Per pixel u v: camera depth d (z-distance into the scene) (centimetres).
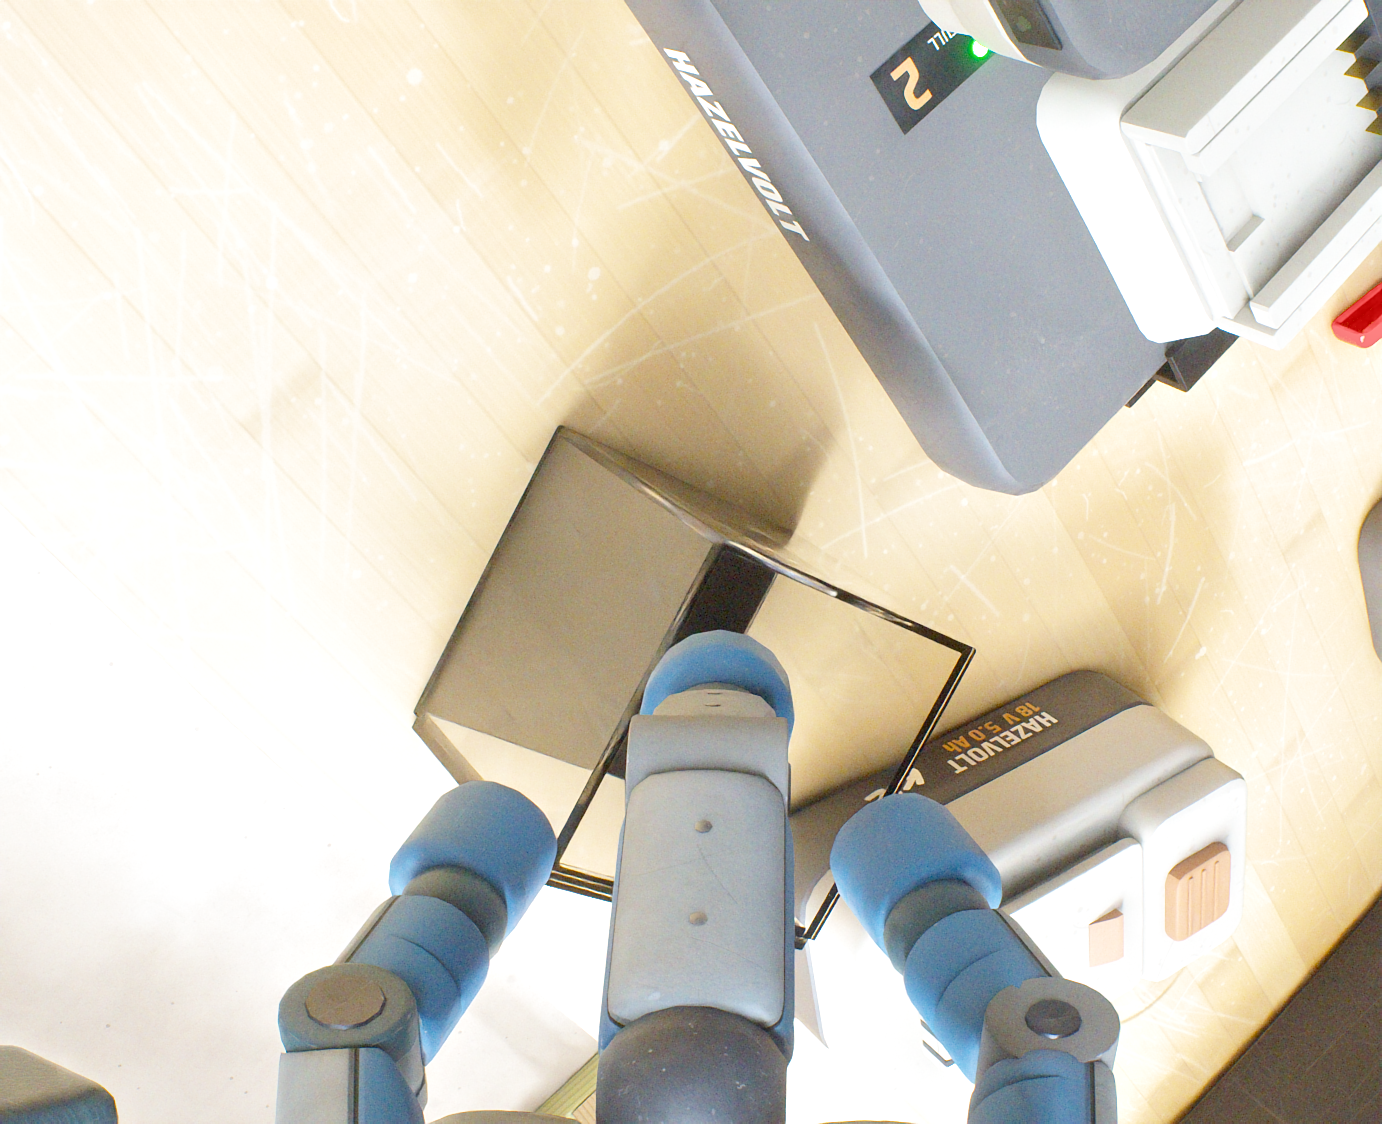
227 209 34.7
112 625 136.1
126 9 32.1
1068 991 25.9
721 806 21.8
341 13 34.4
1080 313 42.4
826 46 36.3
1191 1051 63.2
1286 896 62.5
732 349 42.0
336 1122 23.2
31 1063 15.7
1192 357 44.3
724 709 24.6
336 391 37.3
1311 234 41.6
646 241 39.8
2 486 34.2
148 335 34.8
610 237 39.3
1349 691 59.9
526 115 37.2
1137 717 48.7
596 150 38.4
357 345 37.2
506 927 29.3
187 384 35.6
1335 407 54.0
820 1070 52.7
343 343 37.0
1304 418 53.4
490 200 37.5
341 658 39.6
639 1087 18.2
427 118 36.1
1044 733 48.8
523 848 30.0
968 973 26.6
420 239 37.1
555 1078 176.7
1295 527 55.0
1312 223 41.5
